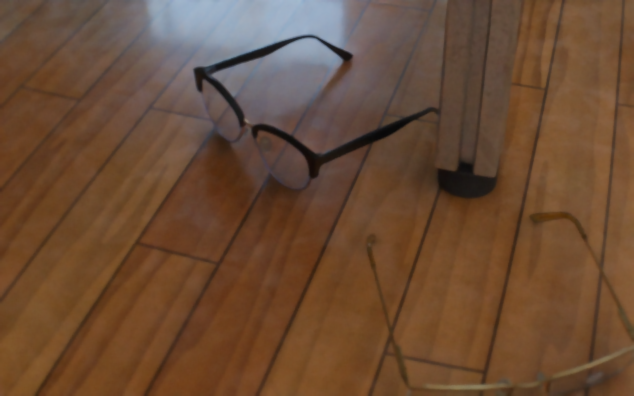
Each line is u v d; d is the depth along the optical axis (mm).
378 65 760
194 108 694
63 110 681
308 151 586
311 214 599
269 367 486
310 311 525
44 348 480
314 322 518
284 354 495
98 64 739
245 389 471
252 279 545
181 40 778
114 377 469
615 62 780
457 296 541
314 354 497
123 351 486
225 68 682
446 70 576
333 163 647
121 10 817
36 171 616
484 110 584
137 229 575
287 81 733
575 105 722
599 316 529
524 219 604
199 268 549
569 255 575
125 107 690
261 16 820
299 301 532
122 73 730
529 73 760
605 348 507
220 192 613
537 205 617
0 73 718
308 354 496
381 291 503
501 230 594
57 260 543
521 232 593
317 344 503
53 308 508
